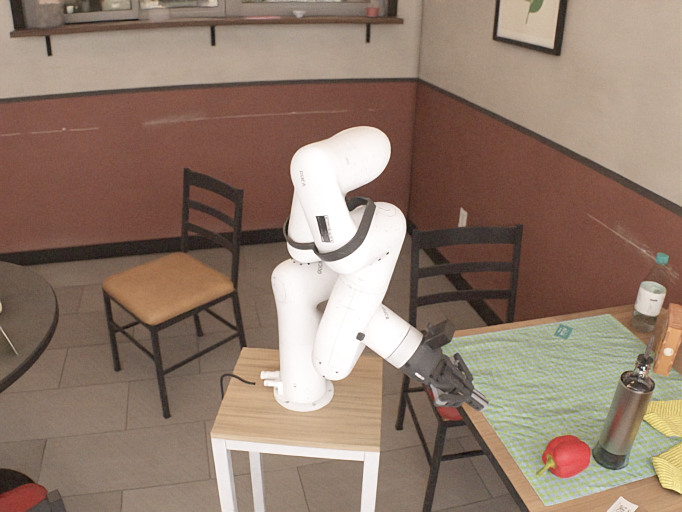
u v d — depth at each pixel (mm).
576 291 2122
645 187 1713
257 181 3455
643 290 1431
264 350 1350
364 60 3279
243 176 3420
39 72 2868
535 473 1037
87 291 3074
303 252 1001
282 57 3161
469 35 2716
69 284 3137
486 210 2761
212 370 2498
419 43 3308
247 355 1331
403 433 2176
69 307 2920
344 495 1903
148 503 1836
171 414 2237
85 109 3018
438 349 1004
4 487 1815
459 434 2171
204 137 3257
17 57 2804
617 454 1021
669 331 1251
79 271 3276
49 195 3174
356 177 843
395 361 997
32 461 1964
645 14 1610
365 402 1193
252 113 3263
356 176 842
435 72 3150
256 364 1301
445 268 1918
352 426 1128
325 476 1978
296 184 839
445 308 2997
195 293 2175
